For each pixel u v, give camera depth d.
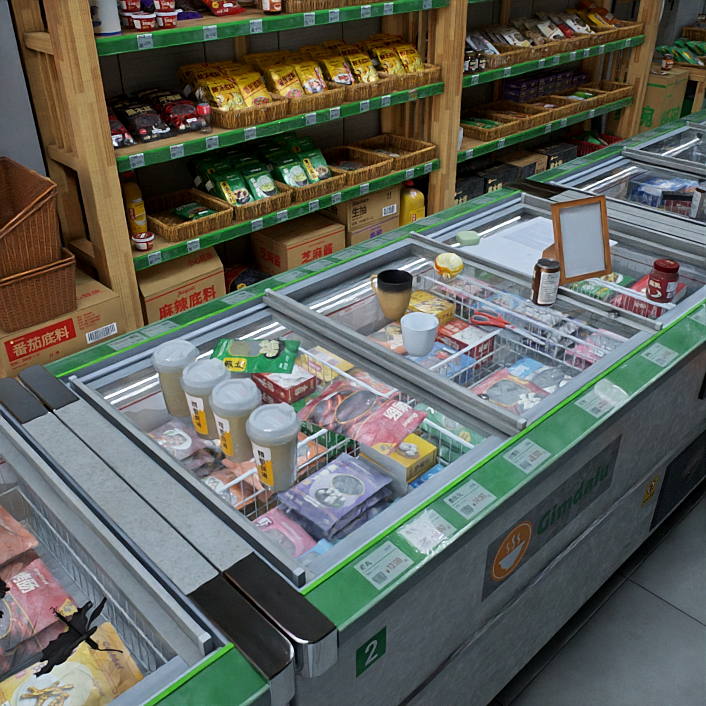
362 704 1.295
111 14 2.496
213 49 3.283
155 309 3.054
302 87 3.307
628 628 2.065
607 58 5.200
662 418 1.880
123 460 1.392
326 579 1.149
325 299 2.086
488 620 1.565
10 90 2.598
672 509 2.302
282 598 1.114
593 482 1.699
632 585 2.193
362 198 3.714
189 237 3.035
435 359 2.099
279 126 3.117
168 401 1.540
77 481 1.342
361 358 1.749
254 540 1.228
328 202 3.480
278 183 3.407
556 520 1.624
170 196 3.293
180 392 1.519
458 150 4.055
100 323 2.694
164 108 2.965
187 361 1.489
